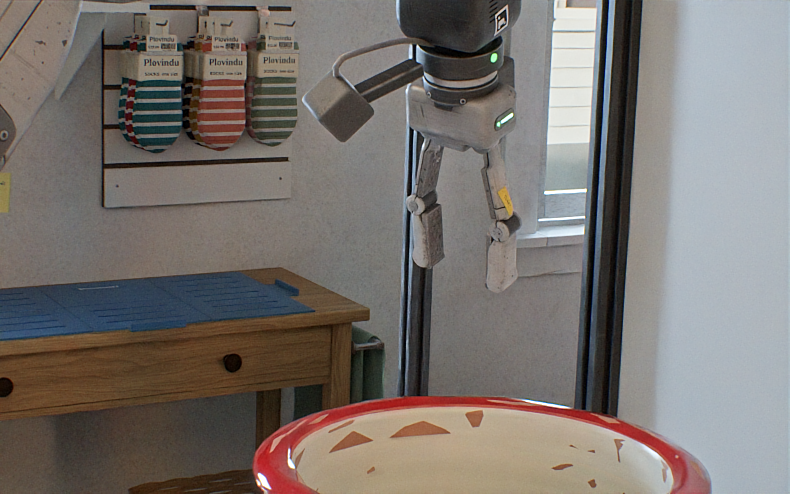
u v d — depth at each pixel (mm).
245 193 3167
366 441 1113
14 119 505
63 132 2982
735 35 1270
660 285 1376
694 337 1339
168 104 2926
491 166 839
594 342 1417
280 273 3166
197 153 3101
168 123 2933
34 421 3057
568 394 3685
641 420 1411
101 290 2942
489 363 3559
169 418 3196
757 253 1263
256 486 3194
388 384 3437
